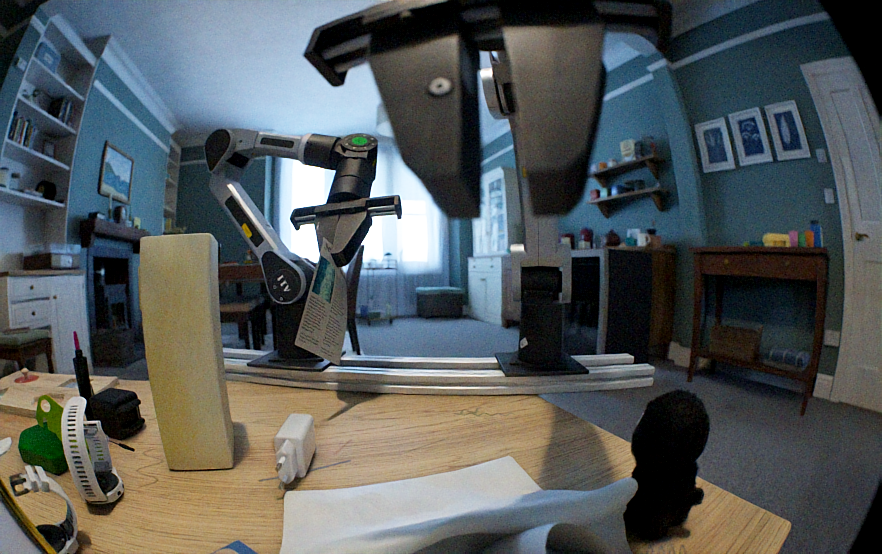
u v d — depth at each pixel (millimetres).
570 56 71
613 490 148
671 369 1986
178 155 4681
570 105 69
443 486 265
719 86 1328
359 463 314
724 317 1706
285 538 190
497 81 332
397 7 96
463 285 5772
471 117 95
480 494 248
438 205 97
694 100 1636
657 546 137
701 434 127
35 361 1581
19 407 279
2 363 1150
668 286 2178
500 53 280
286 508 230
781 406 901
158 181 3899
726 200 1591
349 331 3139
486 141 5263
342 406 466
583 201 3327
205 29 2179
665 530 140
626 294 1777
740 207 1467
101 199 2513
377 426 400
